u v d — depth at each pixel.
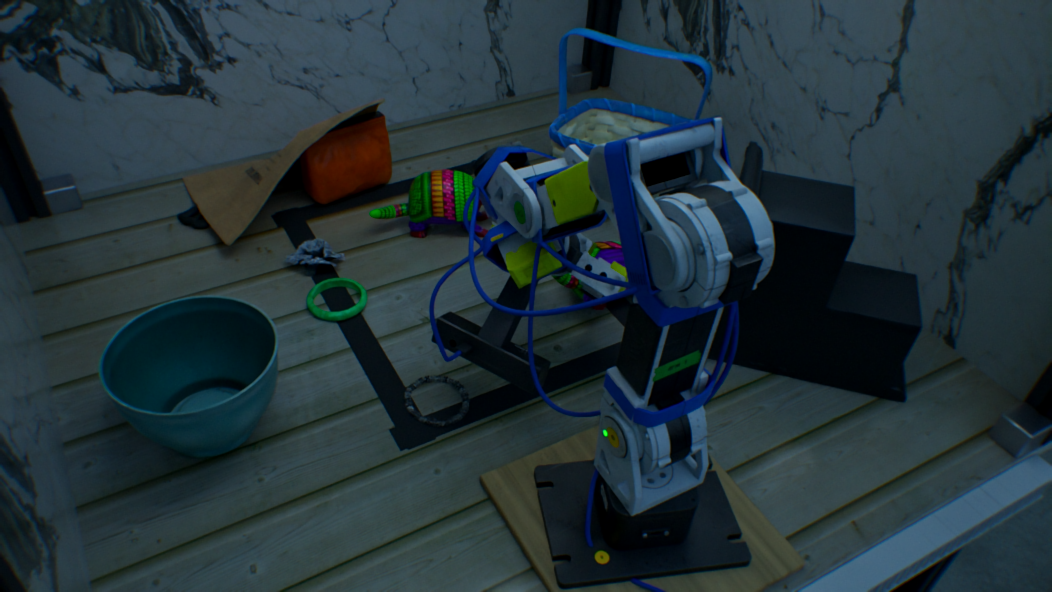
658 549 0.750
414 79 1.303
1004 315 0.926
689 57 1.030
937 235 0.970
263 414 0.873
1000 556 1.732
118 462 0.819
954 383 0.955
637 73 1.383
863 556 0.783
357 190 1.166
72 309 0.978
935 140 0.935
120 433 0.846
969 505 0.832
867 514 0.815
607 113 1.209
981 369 0.972
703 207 0.535
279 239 1.096
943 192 0.946
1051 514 1.817
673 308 0.582
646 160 0.558
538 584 0.742
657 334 0.599
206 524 0.772
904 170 0.982
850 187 0.864
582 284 0.880
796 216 0.824
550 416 0.889
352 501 0.797
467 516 0.791
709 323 0.622
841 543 0.789
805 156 1.111
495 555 0.761
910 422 0.907
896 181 0.997
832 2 1.002
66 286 1.008
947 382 0.955
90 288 1.007
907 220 1.000
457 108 1.378
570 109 1.171
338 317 0.977
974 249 0.933
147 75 1.098
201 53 1.115
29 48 1.011
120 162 1.151
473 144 1.298
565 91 1.147
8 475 0.557
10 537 0.508
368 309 1.002
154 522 0.771
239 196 1.094
